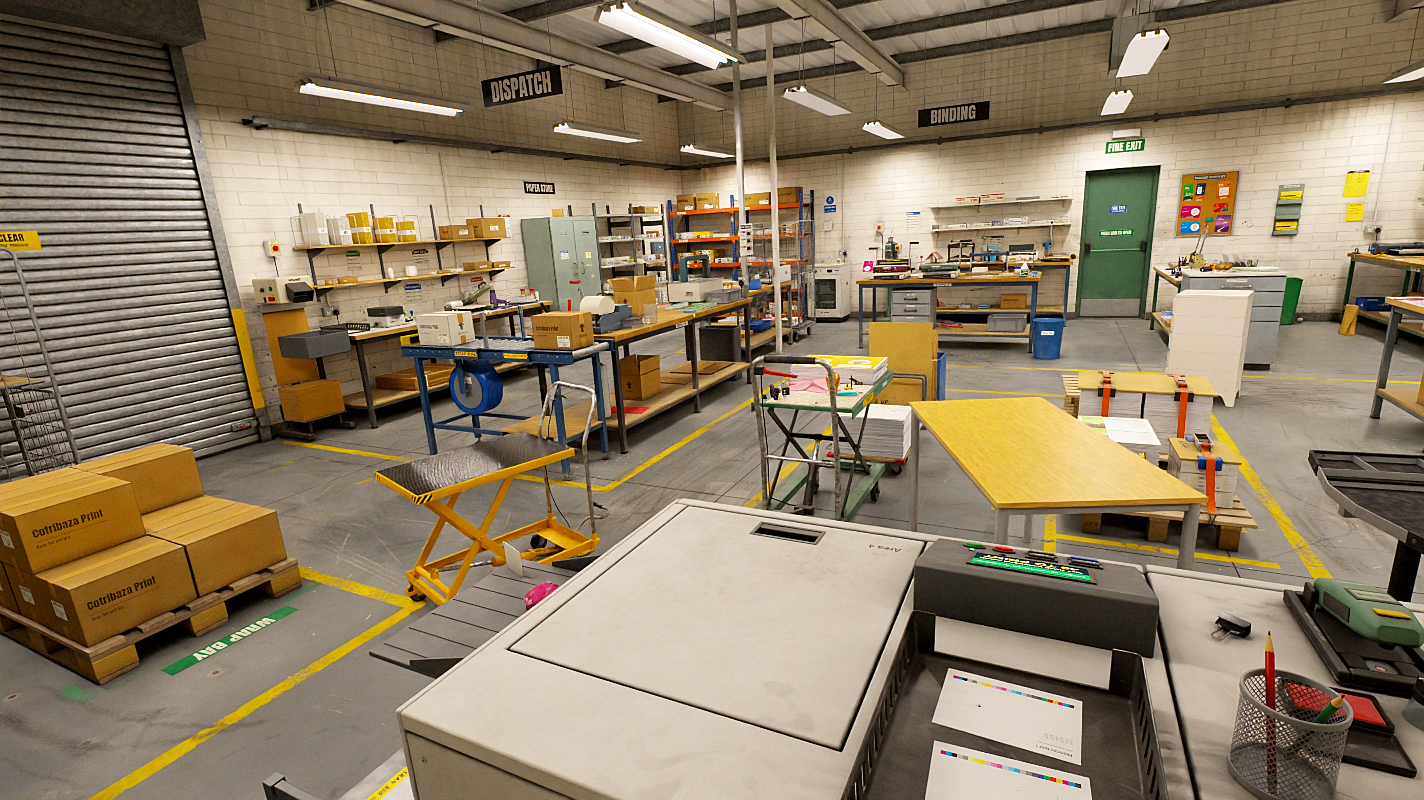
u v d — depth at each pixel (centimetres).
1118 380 414.2
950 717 75.9
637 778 70.5
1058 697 78.0
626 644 93.7
